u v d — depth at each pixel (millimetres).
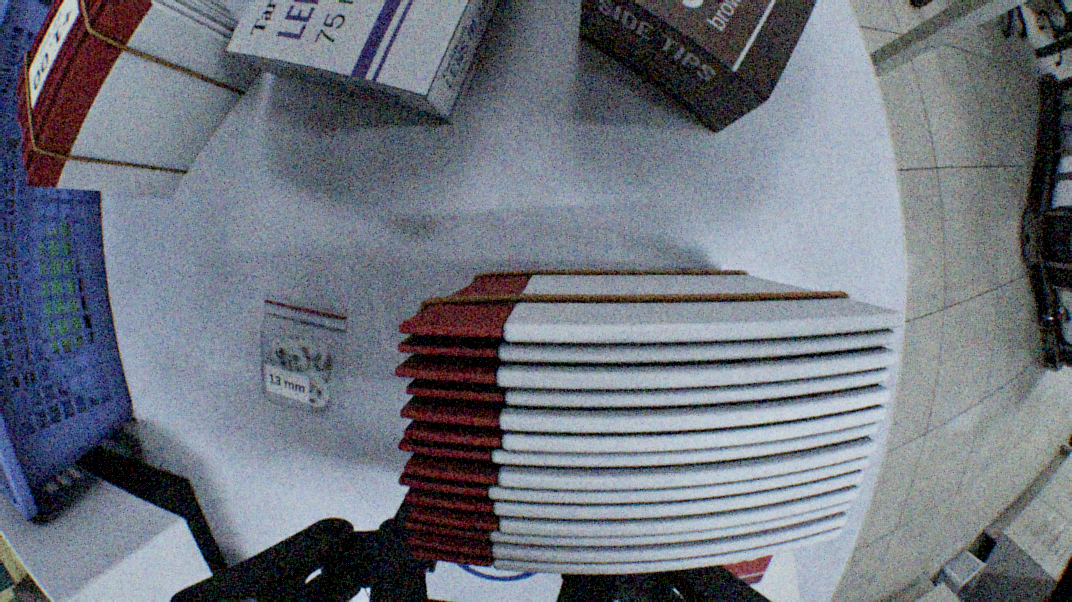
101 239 189
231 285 165
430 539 60
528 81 135
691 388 51
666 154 127
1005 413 564
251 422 169
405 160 145
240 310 165
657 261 130
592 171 133
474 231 142
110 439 206
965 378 664
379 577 70
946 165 670
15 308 198
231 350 168
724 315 52
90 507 124
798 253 118
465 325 55
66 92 83
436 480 59
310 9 115
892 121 723
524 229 138
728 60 84
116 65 94
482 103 138
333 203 152
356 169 149
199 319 171
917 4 600
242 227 162
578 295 68
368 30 111
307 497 166
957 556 567
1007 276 585
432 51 108
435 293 146
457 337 62
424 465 58
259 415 167
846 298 57
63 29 81
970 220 649
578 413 54
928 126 682
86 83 89
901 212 105
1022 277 546
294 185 155
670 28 88
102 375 196
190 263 170
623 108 129
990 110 561
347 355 155
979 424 624
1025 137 482
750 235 122
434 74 108
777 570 118
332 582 88
